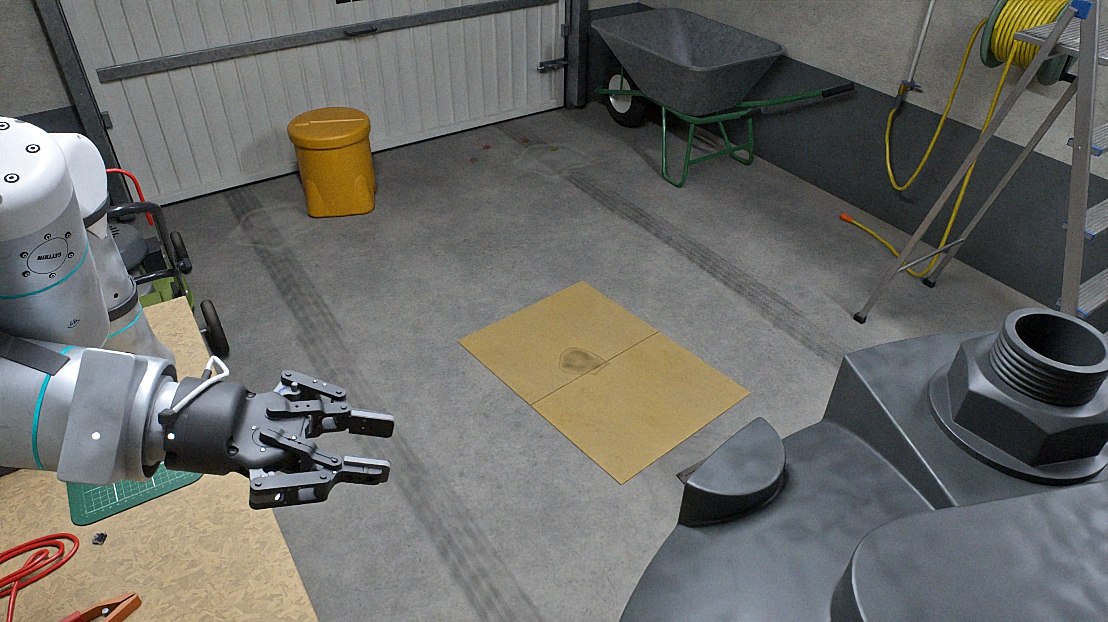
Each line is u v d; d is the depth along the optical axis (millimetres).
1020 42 2272
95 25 2855
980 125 2771
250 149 3468
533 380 2424
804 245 3121
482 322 2677
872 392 680
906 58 2938
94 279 585
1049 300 2763
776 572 572
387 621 1741
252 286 2851
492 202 3402
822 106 3369
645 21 3771
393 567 1860
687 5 3886
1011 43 2301
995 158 2763
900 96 2956
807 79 3390
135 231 2512
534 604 1781
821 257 3046
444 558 1883
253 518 973
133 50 2977
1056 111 2258
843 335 2630
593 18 4105
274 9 3199
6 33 2674
